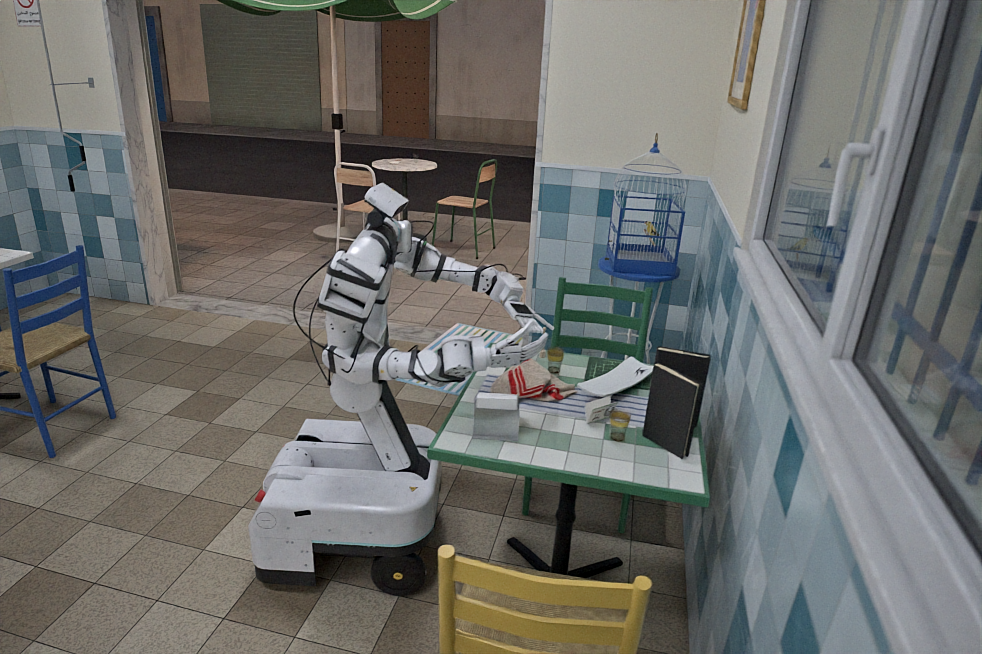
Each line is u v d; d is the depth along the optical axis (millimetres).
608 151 3300
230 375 3492
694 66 3057
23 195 4232
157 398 3228
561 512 2010
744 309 1867
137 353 3683
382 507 1968
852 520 837
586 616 1523
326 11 6141
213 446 2866
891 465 783
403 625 2014
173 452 2807
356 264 1661
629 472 1576
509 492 2665
